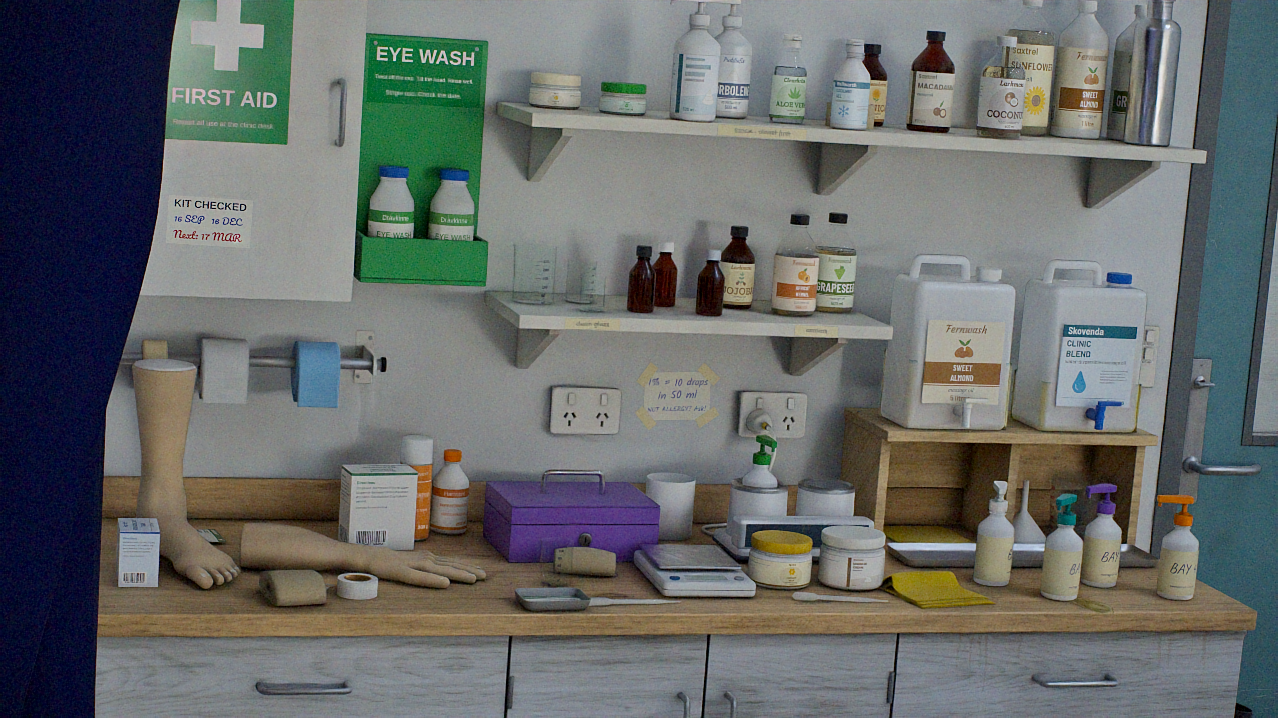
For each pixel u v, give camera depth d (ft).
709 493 13.560
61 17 8.411
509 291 13.076
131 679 11.001
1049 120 13.770
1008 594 12.421
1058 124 13.374
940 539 13.523
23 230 8.456
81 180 8.472
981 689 12.182
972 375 13.109
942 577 12.456
